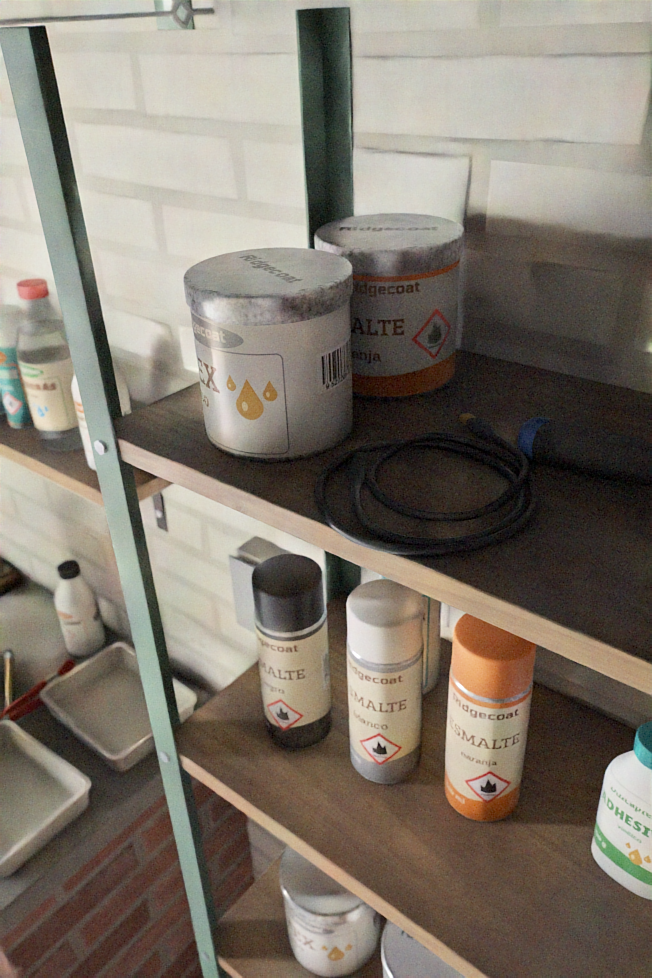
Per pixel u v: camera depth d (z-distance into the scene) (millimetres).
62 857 1077
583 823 691
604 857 646
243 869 1480
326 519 483
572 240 614
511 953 603
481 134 623
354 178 714
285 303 493
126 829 1179
